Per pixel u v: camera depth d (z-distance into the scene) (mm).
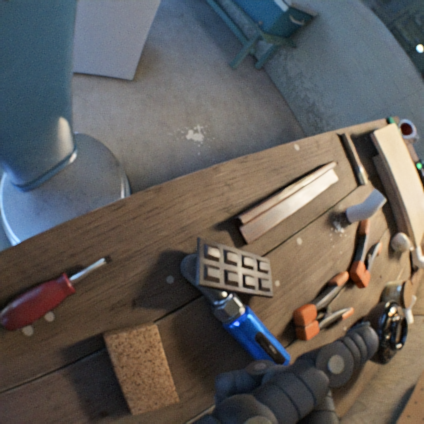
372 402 374
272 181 415
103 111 1216
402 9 1828
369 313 427
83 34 908
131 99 1306
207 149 1448
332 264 441
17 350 199
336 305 425
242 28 1879
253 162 406
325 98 1624
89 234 273
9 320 181
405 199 570
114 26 901
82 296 253
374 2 2082
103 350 248
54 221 761
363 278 442
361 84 1332
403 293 455
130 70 1231
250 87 1773
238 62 1684
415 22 1652
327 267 433
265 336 290
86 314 250
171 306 296
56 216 768
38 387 196
